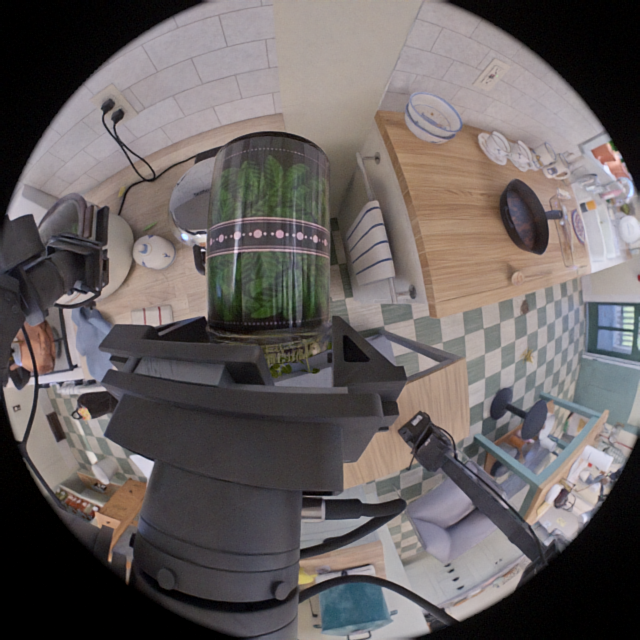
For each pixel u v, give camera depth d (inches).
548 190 20.24
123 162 13.82
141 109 9.12
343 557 23.05
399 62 10.31
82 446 46.74
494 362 59.96
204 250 14.25
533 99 9.92
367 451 22.31
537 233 19.55
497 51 6.01
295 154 3.53
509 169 19.21
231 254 3.62
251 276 3.64
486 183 18.86
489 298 19.39
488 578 31.75
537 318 61.73
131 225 15.43
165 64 6.24
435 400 22.76
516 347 60.91
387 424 3.90
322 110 17.03
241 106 13.88
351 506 2.43
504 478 66.20
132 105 8.17
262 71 10.40
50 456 32.58
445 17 4.51
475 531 35.92
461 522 41.31
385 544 36.66
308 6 4.88
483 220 18.95
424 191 18.16
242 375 2.69
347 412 1.99
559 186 20.64
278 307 3.83
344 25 6.78
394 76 12.13
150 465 33.30
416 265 20.89
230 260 3.64
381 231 21.70
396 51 9.20
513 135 18.03
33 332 10.50
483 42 5.68
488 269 19.23
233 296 3.71
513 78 8.36
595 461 21.92
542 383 64.34
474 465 45.83
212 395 2.09
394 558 31.38
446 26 5.36
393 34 7.38
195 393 2.09
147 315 15.98
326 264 4.63
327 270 4.72
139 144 12.86
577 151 15.27
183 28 3.99
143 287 15.99
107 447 48.53
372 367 3.56
